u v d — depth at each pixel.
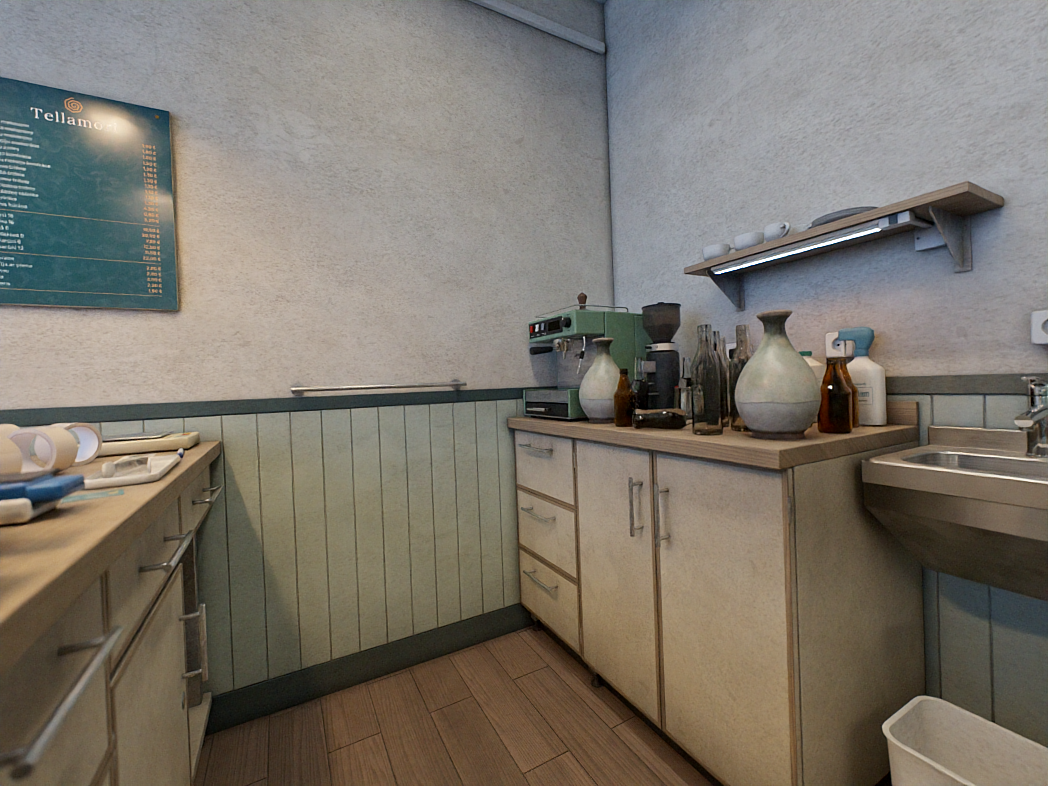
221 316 1.397
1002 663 1.020
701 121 1.681
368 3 1.619
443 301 1.744
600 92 2.129
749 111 1.512
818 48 1.316
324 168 1.543
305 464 1.503
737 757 0.987
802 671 0.880
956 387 1.069
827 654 0.923
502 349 1.866
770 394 0.945
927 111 1.103
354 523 1.577
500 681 1.561
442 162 1.748
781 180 1.426
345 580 1.559
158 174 1.312
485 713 1.412
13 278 1.166
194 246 1.365
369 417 1.603
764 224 1.480
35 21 1.202
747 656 0.957
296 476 1.489
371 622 1.600
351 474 1.572
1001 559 0.823
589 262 2.088
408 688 1.543
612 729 1.329
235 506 1.406
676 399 1.451
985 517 0.791
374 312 1.619
